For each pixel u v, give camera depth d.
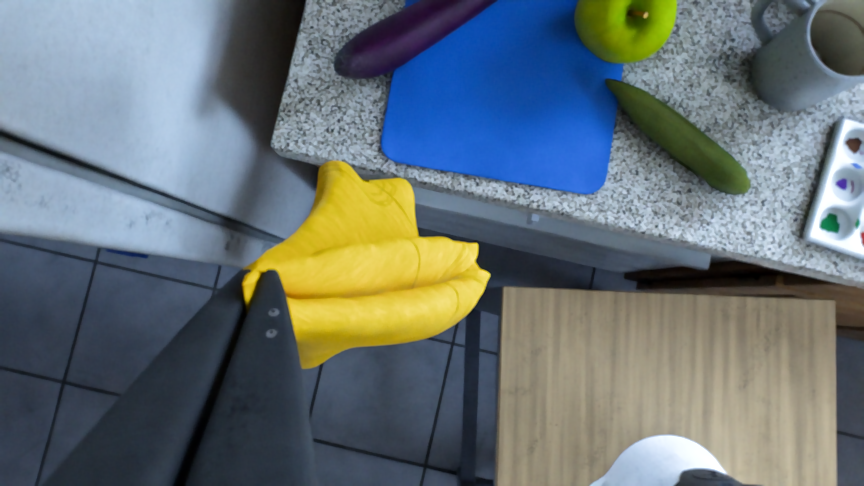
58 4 0.416
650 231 0.613
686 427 0.685
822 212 0.610
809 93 0.567
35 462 1.486
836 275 0.613
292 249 0.204
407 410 1.500
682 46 0.626
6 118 0.393
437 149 0.613
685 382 0.688
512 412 0.684
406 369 1.507
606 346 0.690
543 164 0.613
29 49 0.399
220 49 0.685
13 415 1.493
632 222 0.613
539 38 0.622
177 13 0.575
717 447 0.683
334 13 0.626
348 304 0.211
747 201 0.616
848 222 0.608
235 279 0.166
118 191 0.554
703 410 0.686
